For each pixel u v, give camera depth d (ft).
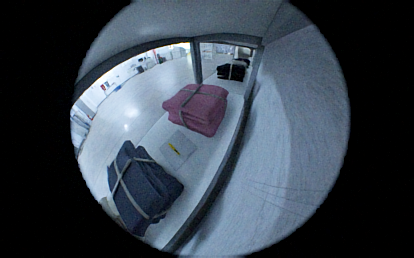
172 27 0.521
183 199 0.791
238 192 0.568
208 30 0.945
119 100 4.570
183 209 0.668
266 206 0.185
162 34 0.662
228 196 0.696
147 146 1.368
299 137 0.240
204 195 0.893
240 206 0.367
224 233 0.190
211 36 1.307
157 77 6.421
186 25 0.566
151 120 2.680
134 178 0.439
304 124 0.226
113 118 2.907
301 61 0.238
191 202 0.768
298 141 0.239
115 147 1.719
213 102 1.204
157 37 0.713
